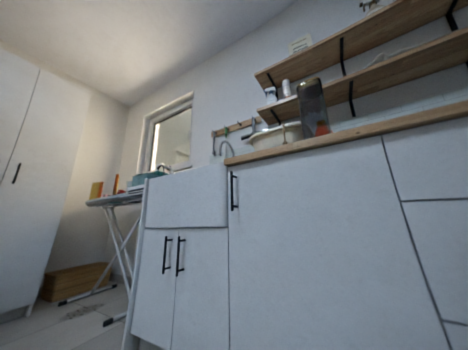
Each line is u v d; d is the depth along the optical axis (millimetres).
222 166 823
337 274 525
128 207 2267
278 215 652
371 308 475
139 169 2397
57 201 1605
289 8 1615
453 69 962
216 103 1842
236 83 1756
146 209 1078
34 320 1354
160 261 914
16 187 1438
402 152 510
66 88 1797
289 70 1309
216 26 1754
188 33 1811
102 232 2306
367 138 560
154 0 1558
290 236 614
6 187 1402
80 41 1894
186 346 730
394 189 501
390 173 513
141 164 2433
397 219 485
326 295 528
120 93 2607
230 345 641
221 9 1621
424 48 849
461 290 413
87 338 1081
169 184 982
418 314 436
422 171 481
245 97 1655
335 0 1396
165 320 814
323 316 522
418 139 500
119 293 1708
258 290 630
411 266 455
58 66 2182
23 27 1790
